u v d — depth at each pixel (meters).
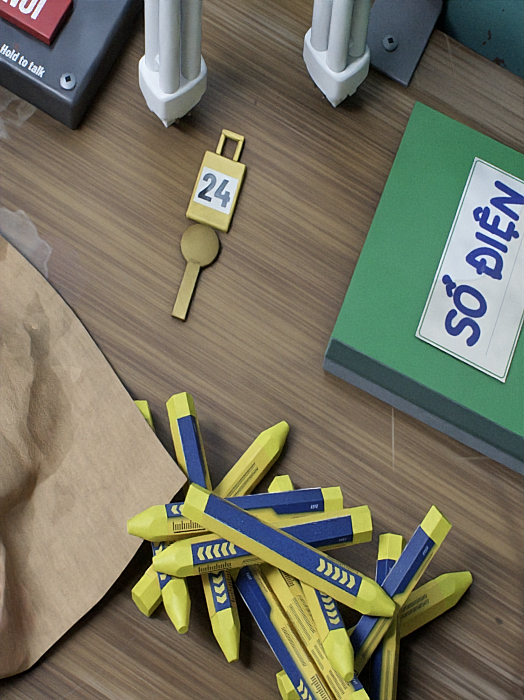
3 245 0.904
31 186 0.936
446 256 0.920
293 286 0.921
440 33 1.000
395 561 0.824
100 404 0.878
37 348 0.884
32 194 0.934
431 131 0.954
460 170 0.944
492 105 0.980
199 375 0.895
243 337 0.906
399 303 0.907
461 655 0.839
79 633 0.831
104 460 0.862
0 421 0.857
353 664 0.780
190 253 0.922
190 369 0.896
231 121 0.963
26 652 0.818
